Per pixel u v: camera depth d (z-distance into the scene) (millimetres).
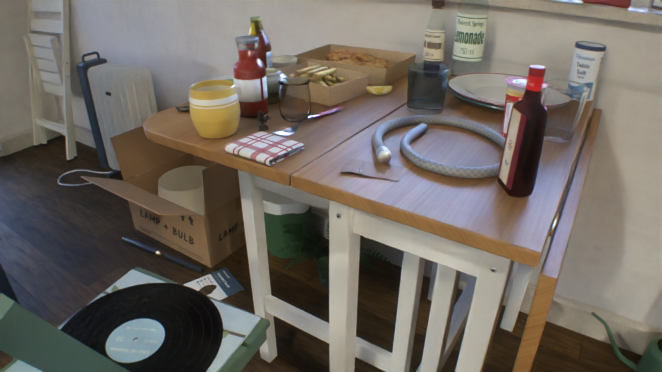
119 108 1884
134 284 853
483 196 607
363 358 1013
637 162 1065
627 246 1163
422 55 1272
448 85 1014
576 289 1300
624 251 1173
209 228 1556
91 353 372
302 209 1578
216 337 737
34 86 2476
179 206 1542
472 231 533
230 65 1710
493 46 1151
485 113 911
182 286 848
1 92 2407
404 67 1155
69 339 348
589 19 997
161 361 689
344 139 783
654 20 895
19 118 2539
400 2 1240
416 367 1237
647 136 1028
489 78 1066
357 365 1245
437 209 577
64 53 2208
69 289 1503
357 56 1213
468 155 726
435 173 668
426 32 1139
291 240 1631
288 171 672
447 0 1133
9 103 2464
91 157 2476
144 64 2011
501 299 612
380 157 685
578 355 1257
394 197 604
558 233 573
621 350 1265
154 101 1934
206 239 1559
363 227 708
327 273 1349
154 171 1846
